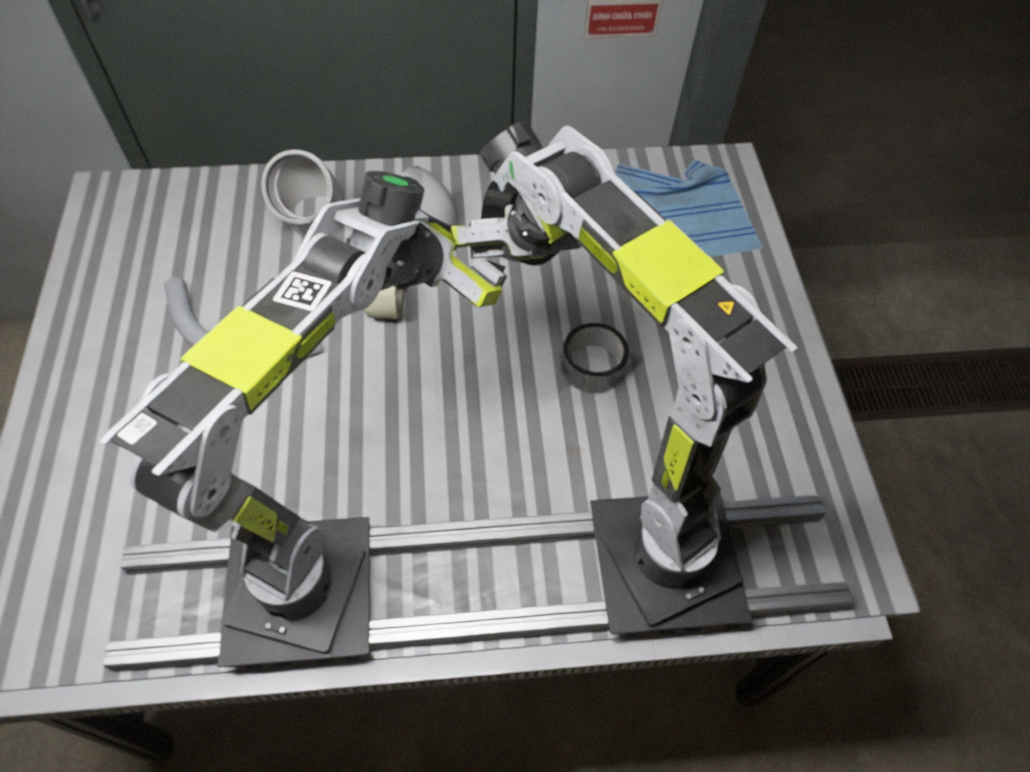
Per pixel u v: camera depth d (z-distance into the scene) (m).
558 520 1.101
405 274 0.852
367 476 1.162
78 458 1.166
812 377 1.273
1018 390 2.141
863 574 1.103
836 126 2.675
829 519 1.145
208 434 0.636
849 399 2.123
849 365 2.163
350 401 1.228
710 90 1.605
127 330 1.288
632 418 1.225
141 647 0.998
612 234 0.738
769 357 0.677
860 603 1.082
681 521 0.908
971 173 2.572
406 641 1.015
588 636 1.049
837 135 2.652
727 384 0.717
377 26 1.541
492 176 1.493
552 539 1.107
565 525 1.103
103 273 1.348
